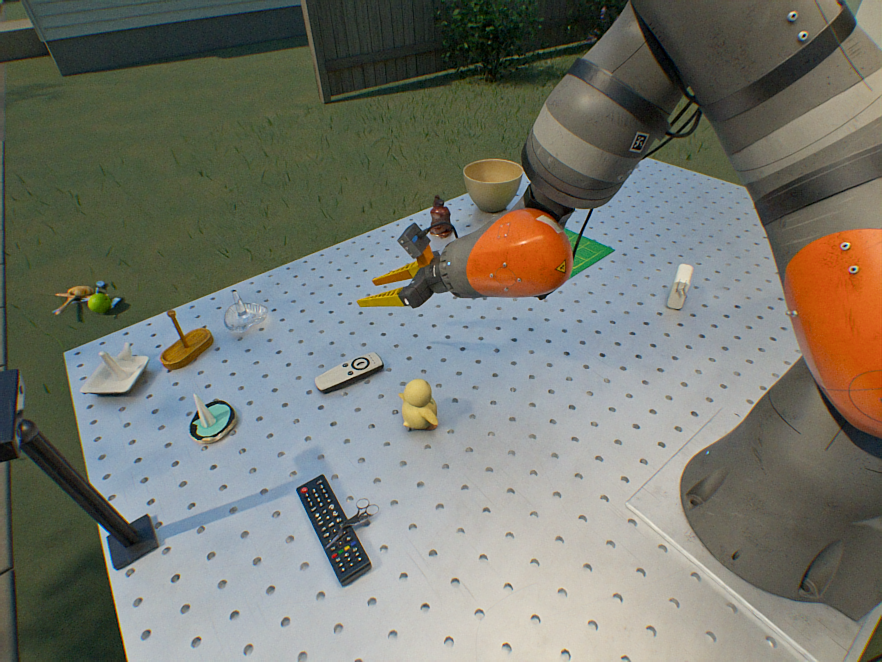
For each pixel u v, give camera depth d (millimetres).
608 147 511
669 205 1438
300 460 793
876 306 369
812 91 375
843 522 517
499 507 712
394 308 1104
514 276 659
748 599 587
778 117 395
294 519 712
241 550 679
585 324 1028
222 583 652
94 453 823
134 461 806
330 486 753
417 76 5733
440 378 924
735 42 376
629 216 1395
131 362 973
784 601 583
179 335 987
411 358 979
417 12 5324
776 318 1013
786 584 576
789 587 576
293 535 693
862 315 376
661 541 660
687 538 651
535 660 559
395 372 943
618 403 855
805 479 516
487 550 663
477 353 974
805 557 554
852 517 510
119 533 661
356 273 1227
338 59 5043
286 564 661
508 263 653
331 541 646
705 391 866
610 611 595
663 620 584
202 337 1035
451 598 617
